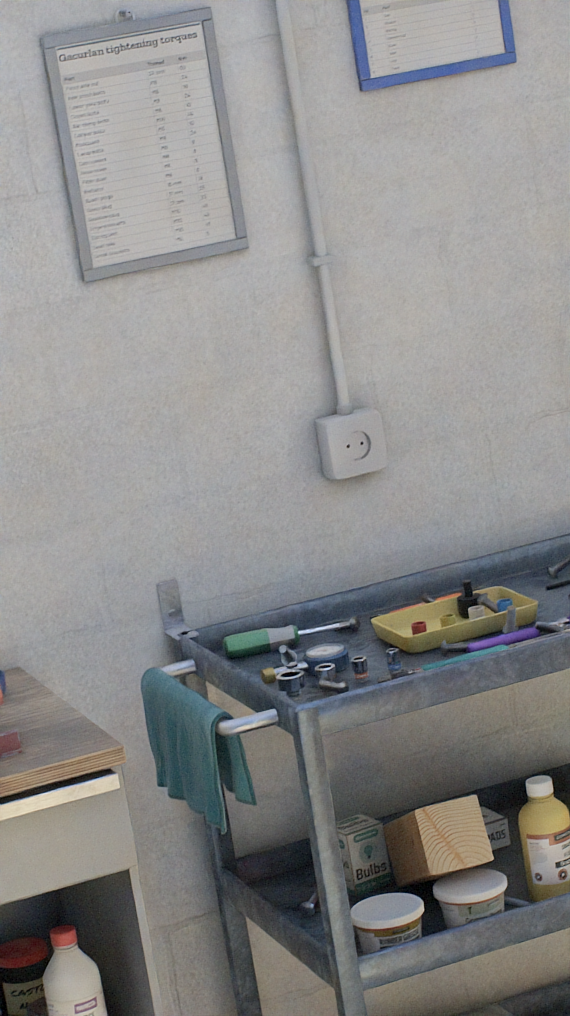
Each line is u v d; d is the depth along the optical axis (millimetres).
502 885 3596
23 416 3732
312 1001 4025
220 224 3783
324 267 3831
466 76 3892
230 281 3810
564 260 3991
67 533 3780
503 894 3614
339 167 3843
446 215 3913
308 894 3833
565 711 4104
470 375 3964
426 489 3966
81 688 3821
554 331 4002
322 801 3425
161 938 3922
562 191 3973
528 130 3939
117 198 3724
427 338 3931
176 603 3850
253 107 3784
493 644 3621
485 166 3923
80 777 3362
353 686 3581
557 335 4005
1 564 3752
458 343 3950
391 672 3606
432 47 3857
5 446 3729
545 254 3978
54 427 3750
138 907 3442
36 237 3701
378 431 3876
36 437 3743
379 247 3883
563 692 4098
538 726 4092
